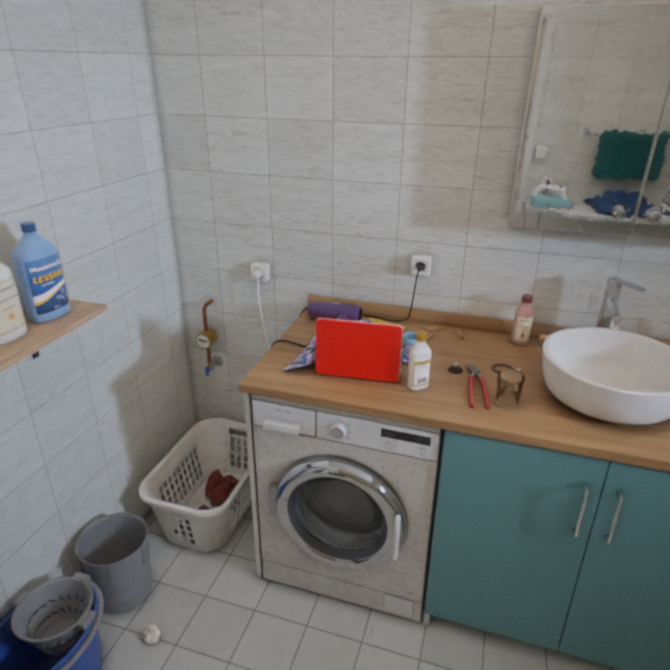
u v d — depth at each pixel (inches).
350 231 82.14
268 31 73.78
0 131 58.83
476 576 69.85
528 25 64.93
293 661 72.88
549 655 74.02
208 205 87.43
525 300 74.76
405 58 70.20
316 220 83.02
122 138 76.79
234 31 75.09
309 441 69.37
